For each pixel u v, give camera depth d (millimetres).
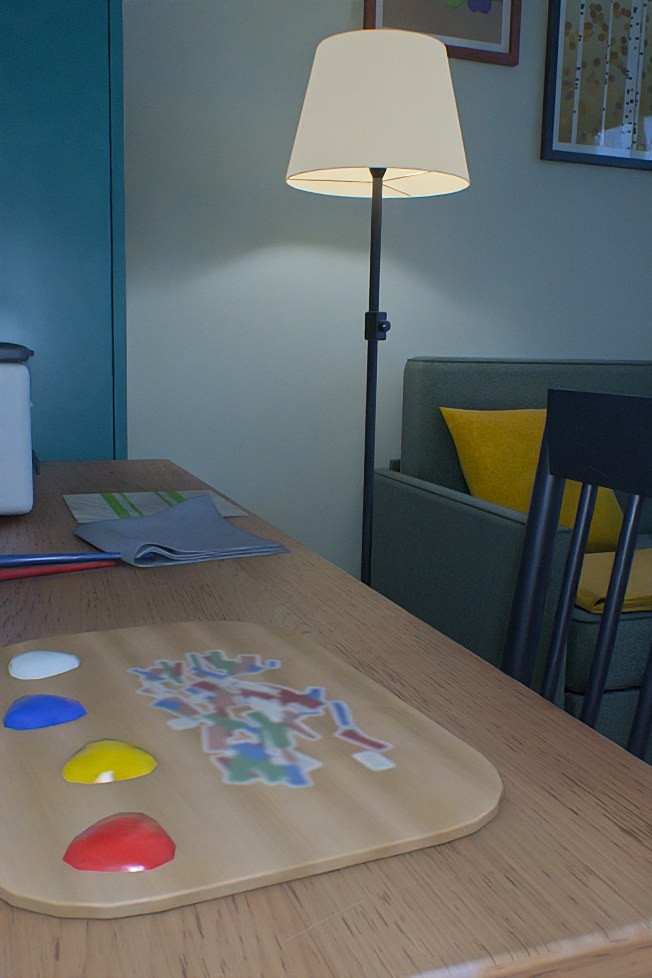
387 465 2475
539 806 344
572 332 2609
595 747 395
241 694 431
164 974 248
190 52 2147
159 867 289
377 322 1975
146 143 2144
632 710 1771
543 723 419
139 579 653
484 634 1881
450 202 2424
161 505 940
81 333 1280
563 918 276
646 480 729
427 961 256
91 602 594
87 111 1241
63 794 334
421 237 2411
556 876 298
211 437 2300
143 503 949
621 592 749
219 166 2208
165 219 2184
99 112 1246
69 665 460
